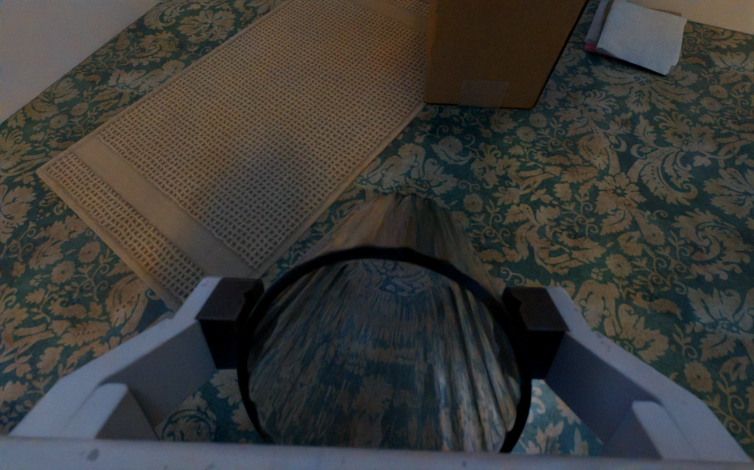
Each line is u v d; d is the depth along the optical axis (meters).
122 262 0.321
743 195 0.336
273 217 0.336
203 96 0.417
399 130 0.384
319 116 0.397
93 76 0.443
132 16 0.491
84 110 0.415
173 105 0.411
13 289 0.311
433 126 0.388
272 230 0.330
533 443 0.247
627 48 0.420
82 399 0.060
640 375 0.066
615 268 0.305
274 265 0.315
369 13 0.486
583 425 0.251
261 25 0.480
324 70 0.433
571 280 0.301
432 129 0.386
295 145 0.378
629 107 0.393
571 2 0.288
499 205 0.338
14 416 0.264
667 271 0.303
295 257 0.318
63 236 0.335
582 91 0.407
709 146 0.365
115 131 0.395
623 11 0.439
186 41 0.472
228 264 0.314
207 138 0.386
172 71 0.444
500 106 0.394
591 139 0.373
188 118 0.401
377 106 0.402
